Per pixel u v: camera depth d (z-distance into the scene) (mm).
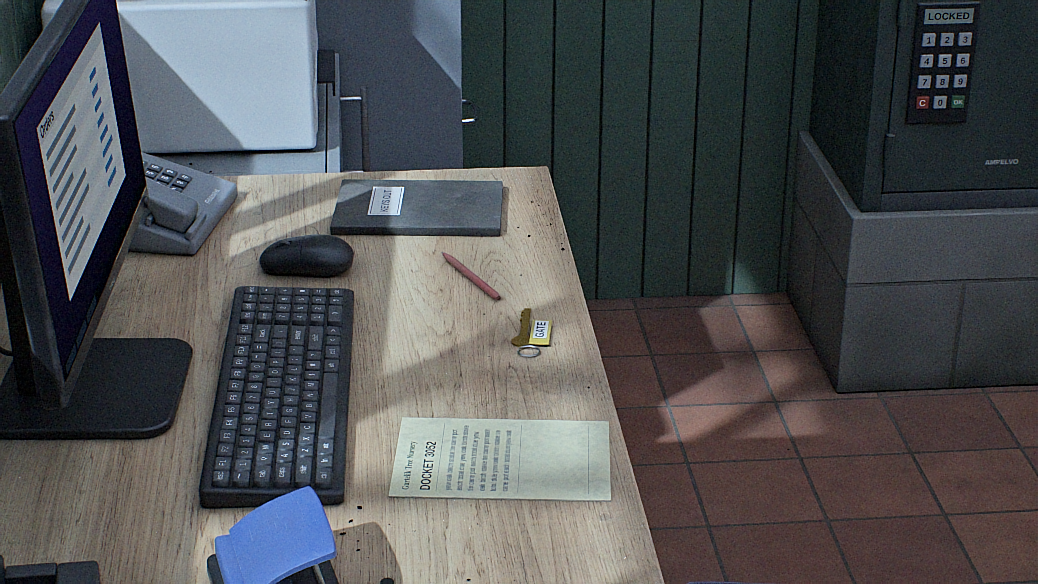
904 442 3279
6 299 1838
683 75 3589
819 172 3499
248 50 2494
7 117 1533
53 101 1679
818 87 3563
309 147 2565
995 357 3433
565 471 1780
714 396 3426
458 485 1757
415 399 1909
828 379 3487
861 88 3260
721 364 3538
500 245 2253
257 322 2019
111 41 1936
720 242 3757
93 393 1892
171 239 2211
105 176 1867
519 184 2425
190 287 2143
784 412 3373
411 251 2236
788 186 3716
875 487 3144
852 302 3352
